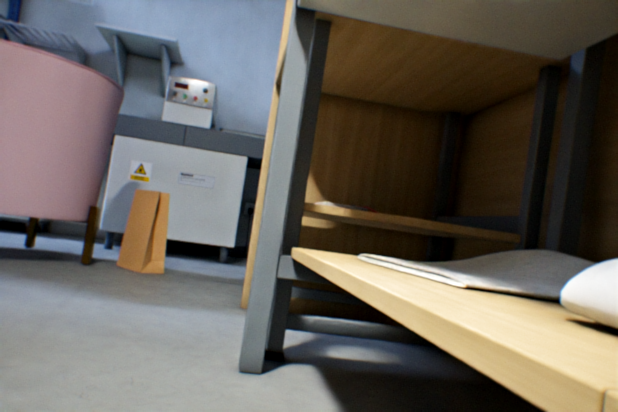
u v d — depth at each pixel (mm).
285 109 904
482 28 873
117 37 3174
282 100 904
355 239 1578
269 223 897
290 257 907
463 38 924
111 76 3481
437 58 1145
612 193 964
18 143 1728
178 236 2836
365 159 1586
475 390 1002
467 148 1581
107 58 3479
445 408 861
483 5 793
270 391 813
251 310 890
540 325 295
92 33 3467
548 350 214
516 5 780
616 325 294
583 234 1022
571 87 1017
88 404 664
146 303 1399
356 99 1584
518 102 1335
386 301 368
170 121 2835
